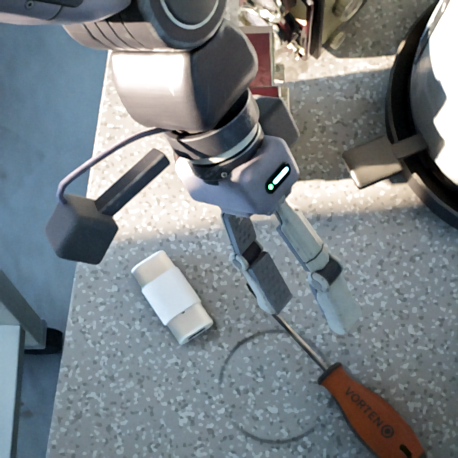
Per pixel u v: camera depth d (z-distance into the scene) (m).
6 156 1.760
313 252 0.618
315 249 0.619
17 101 1.784
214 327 0.747
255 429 0.728
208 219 0.767
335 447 0.723
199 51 0.544
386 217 0.763
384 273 0.753
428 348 0.738
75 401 0.737
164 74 0.550
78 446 0.729
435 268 0.752
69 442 0.730
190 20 0.529
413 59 0.761
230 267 0.758
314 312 0.747
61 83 1.790
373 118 0.783
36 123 1.773
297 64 0.796
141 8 0.514
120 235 0.767
